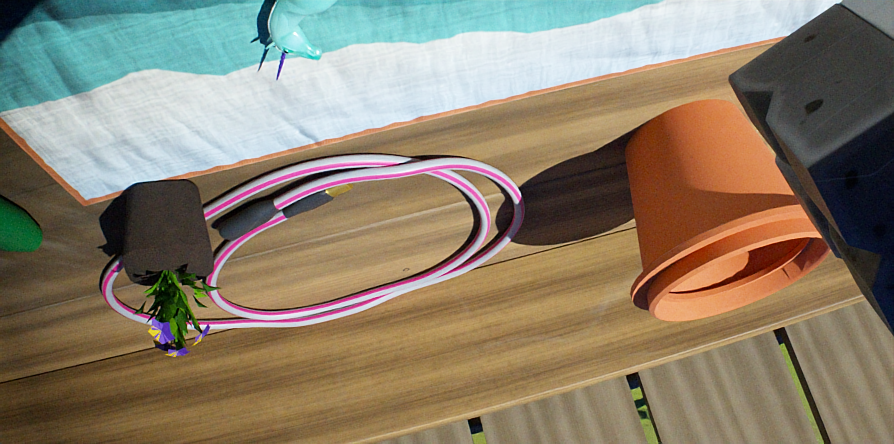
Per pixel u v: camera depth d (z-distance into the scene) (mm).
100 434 546
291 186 448
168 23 303
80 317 504
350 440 563
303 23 332
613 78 454
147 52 312
